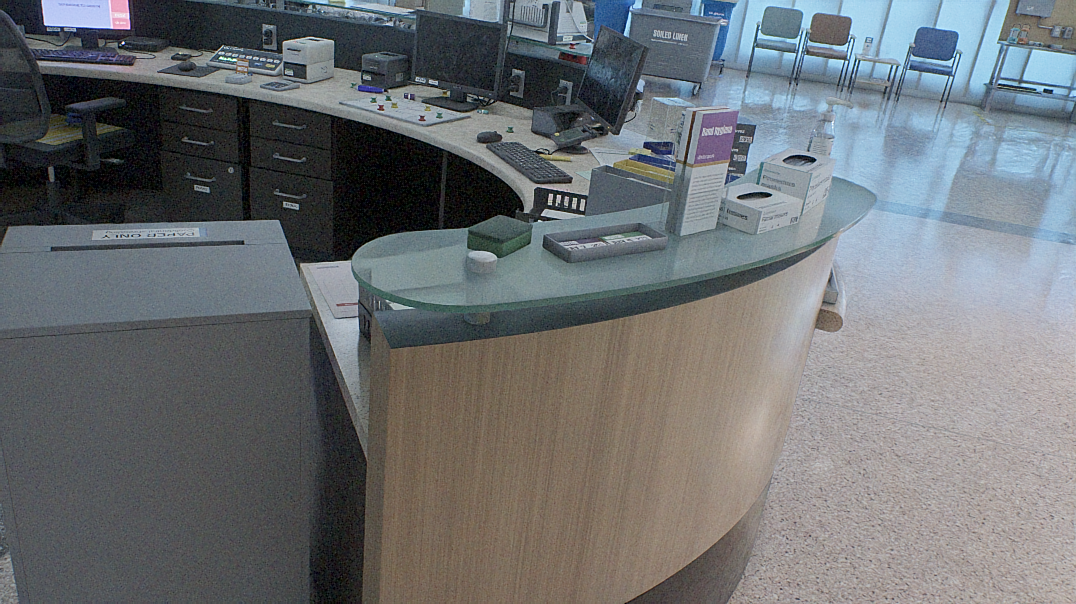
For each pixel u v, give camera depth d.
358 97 3.613
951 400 3.327
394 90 3.832
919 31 10.558
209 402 1.413
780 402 1.900
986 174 7.176
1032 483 2.843
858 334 3.812
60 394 1.312
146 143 4.411
